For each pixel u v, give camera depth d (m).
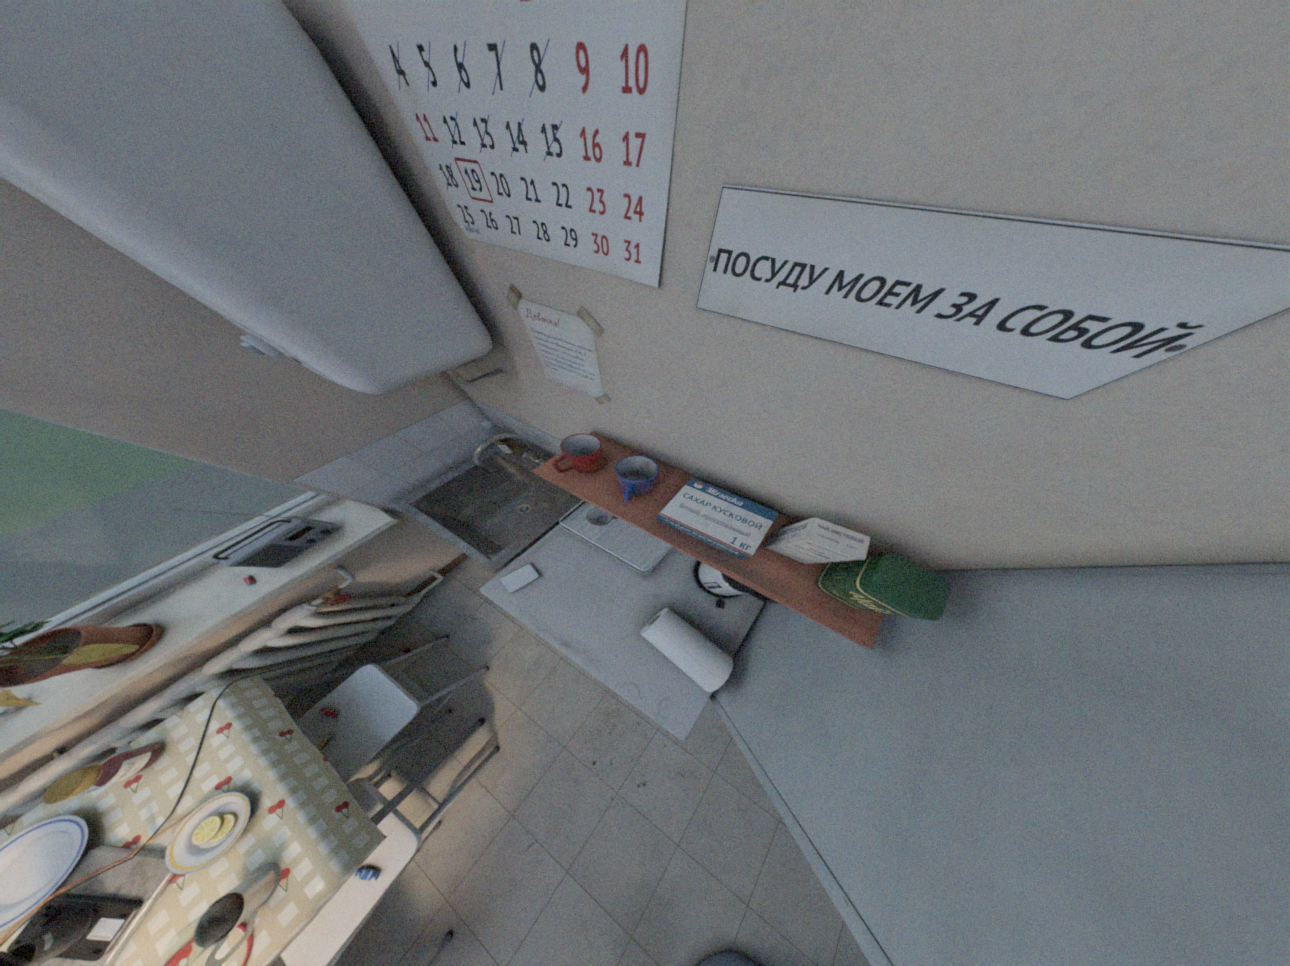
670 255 0.226
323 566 0.869
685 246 0.215
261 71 0.196
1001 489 0.256
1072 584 0.279
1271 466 0.160
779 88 0.135
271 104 0.206
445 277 0.355
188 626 0.736
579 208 0.230
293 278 0.266
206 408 0.528
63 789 0.553
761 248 0.190
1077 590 0.272
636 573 0.835
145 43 0.167
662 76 0.149
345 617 1.003
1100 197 0.118
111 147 0.178
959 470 0.260
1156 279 0.127
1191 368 0.144
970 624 0.328
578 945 0.880
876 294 0.181
